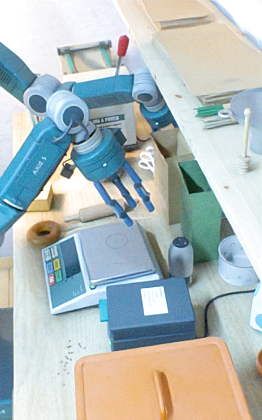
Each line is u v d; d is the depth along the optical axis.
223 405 0.870
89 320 1.215
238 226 0.702
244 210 0.727
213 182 0.787
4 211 0.953
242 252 1.331
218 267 1.324
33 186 0.961
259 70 1.021
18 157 0.953
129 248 1.274
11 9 1.847
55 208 1.562
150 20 1.374
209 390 0.894
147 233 1.445
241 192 0.760
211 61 1.072
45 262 1.333
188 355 0.953
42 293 1.292
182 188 1.325
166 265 1.342
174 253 1.198
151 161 1.629
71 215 1.530
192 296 1.253
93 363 0.952
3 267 2.626
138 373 0.929
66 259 1.308
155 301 1.074
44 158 0.945
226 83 0.985
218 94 0.957
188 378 0.915
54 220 1.517
